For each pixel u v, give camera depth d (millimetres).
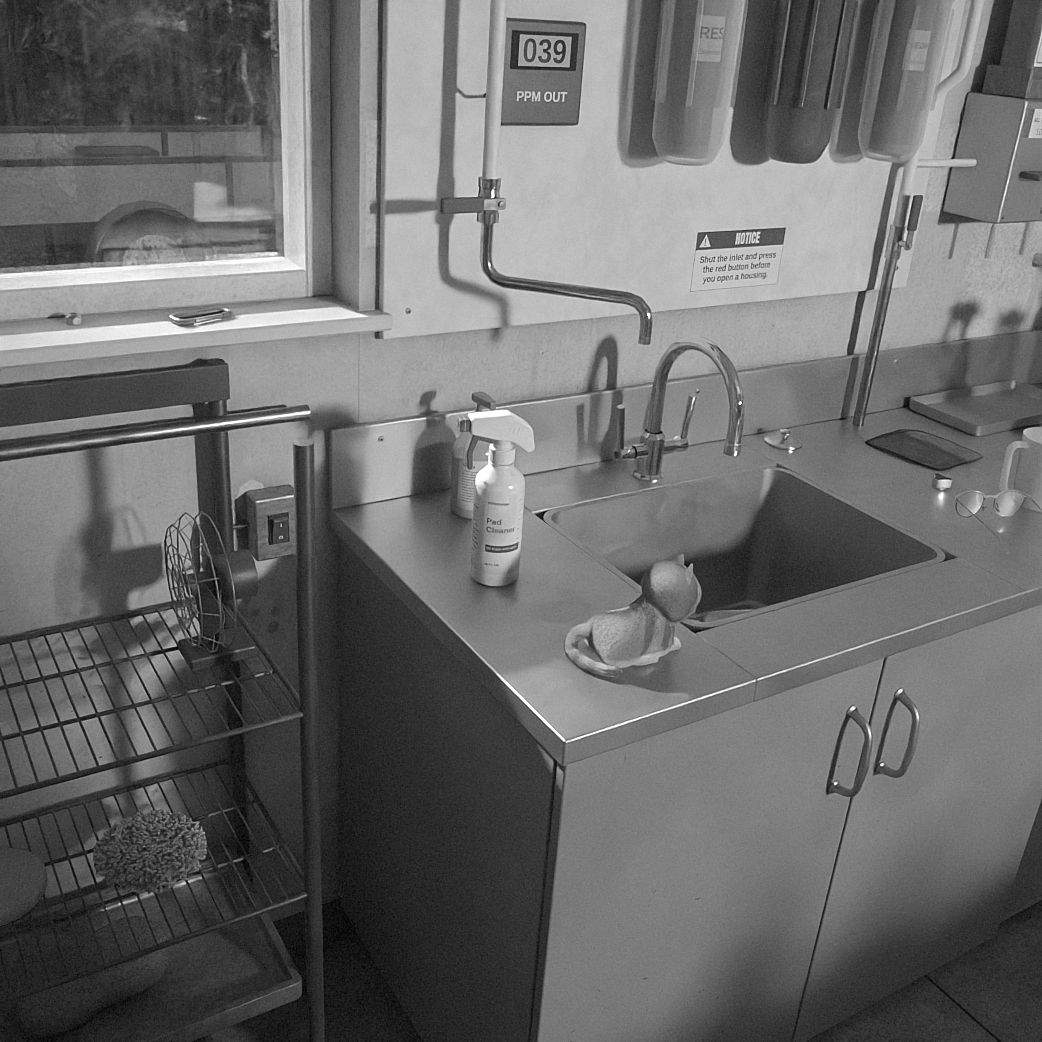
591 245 1755
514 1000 1471
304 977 1647
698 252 1873
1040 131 2031
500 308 1714
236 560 1448
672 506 1886
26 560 1502
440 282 1642
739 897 1553
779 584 2023
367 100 1494
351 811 1909
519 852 1381
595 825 1318
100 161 5420
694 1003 1606
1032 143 2034
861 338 2201
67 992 1518
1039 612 1675
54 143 6387
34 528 1491
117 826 1583
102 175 5457
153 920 1721
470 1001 1602
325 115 1568
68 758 1656
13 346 1366
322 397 1637
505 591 1510
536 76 1563
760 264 1957
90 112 7277
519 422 1442
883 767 1601
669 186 1788
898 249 2058
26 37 6835
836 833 1622
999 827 1905
